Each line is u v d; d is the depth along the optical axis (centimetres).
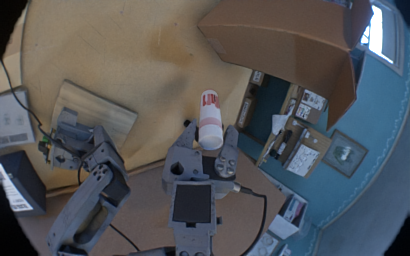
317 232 125.4
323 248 85.5
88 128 16.9
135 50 19.1
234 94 45.8
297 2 13.8
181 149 12.8
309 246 105.5
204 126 16.8
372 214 46.3
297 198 161.3
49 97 10.8
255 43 19.9
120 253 13.6
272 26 14.7
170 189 11.0
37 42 5.4
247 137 219.5
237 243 23.9
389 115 62.3
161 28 20.1
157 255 5.5
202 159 13.1
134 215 21.8
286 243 117.1
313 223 140.8
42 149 7.3
